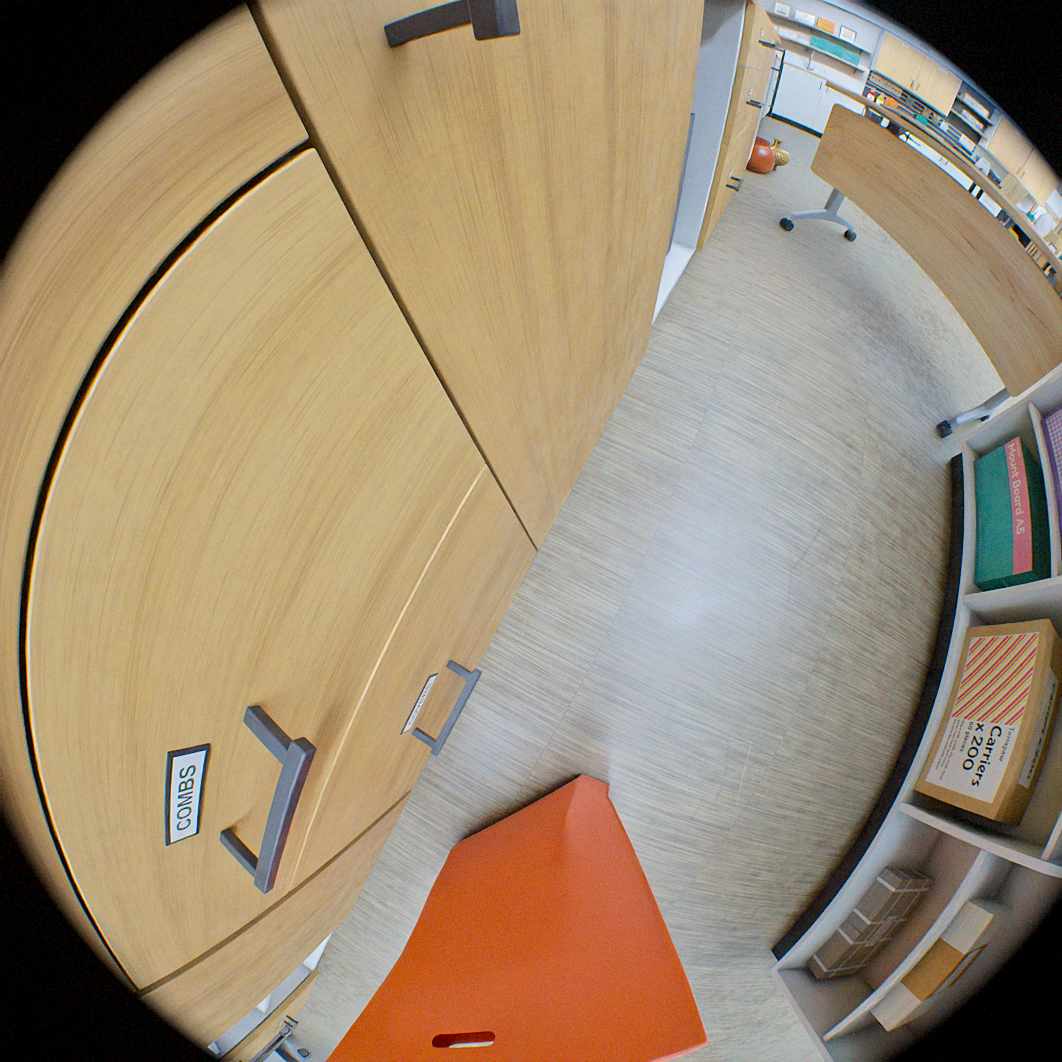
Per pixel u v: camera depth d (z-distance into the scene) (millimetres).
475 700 650
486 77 60
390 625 233
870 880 364
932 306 863
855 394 756
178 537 70
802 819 529
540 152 116
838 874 452
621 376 580
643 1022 92
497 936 244
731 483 717
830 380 769
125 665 54
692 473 728
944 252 402
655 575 684
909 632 601
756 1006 328
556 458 445
